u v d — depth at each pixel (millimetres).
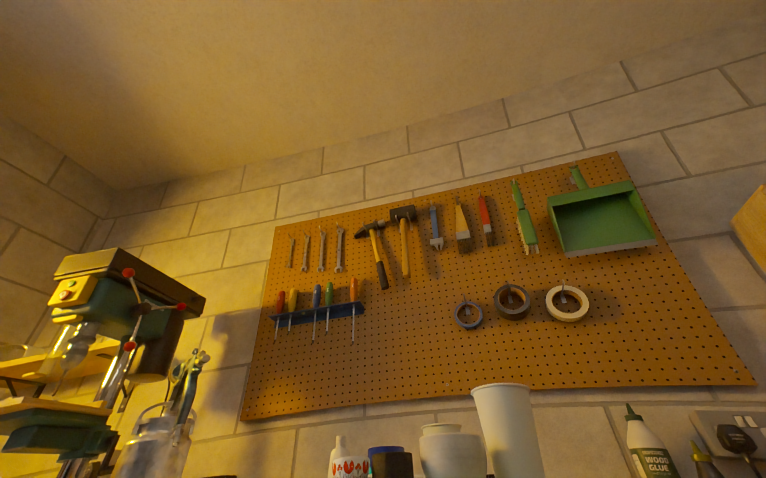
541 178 1487
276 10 1490
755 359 1067
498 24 1558
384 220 1593
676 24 1631
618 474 1007
